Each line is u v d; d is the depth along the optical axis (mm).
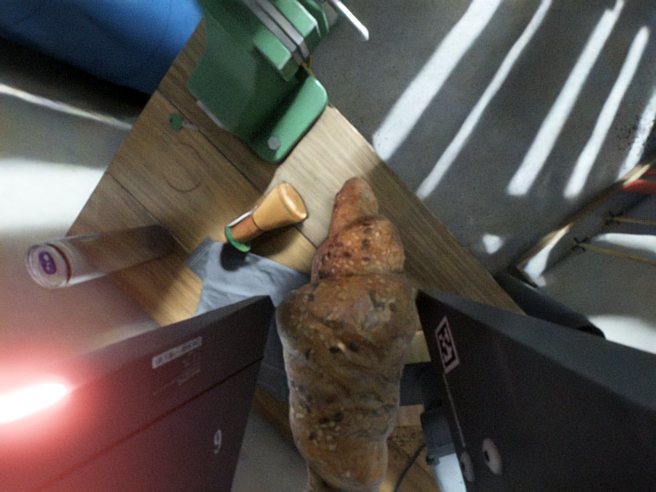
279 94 313
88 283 433
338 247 110
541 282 1157
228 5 219
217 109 293
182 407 52
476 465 59
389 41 1044
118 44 673
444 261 374
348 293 96
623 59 964
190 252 420
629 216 1059
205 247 411
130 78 797
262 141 350
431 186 1157
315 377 91
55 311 371
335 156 357
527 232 1154
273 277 407
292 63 234
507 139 1077
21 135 537
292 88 324
